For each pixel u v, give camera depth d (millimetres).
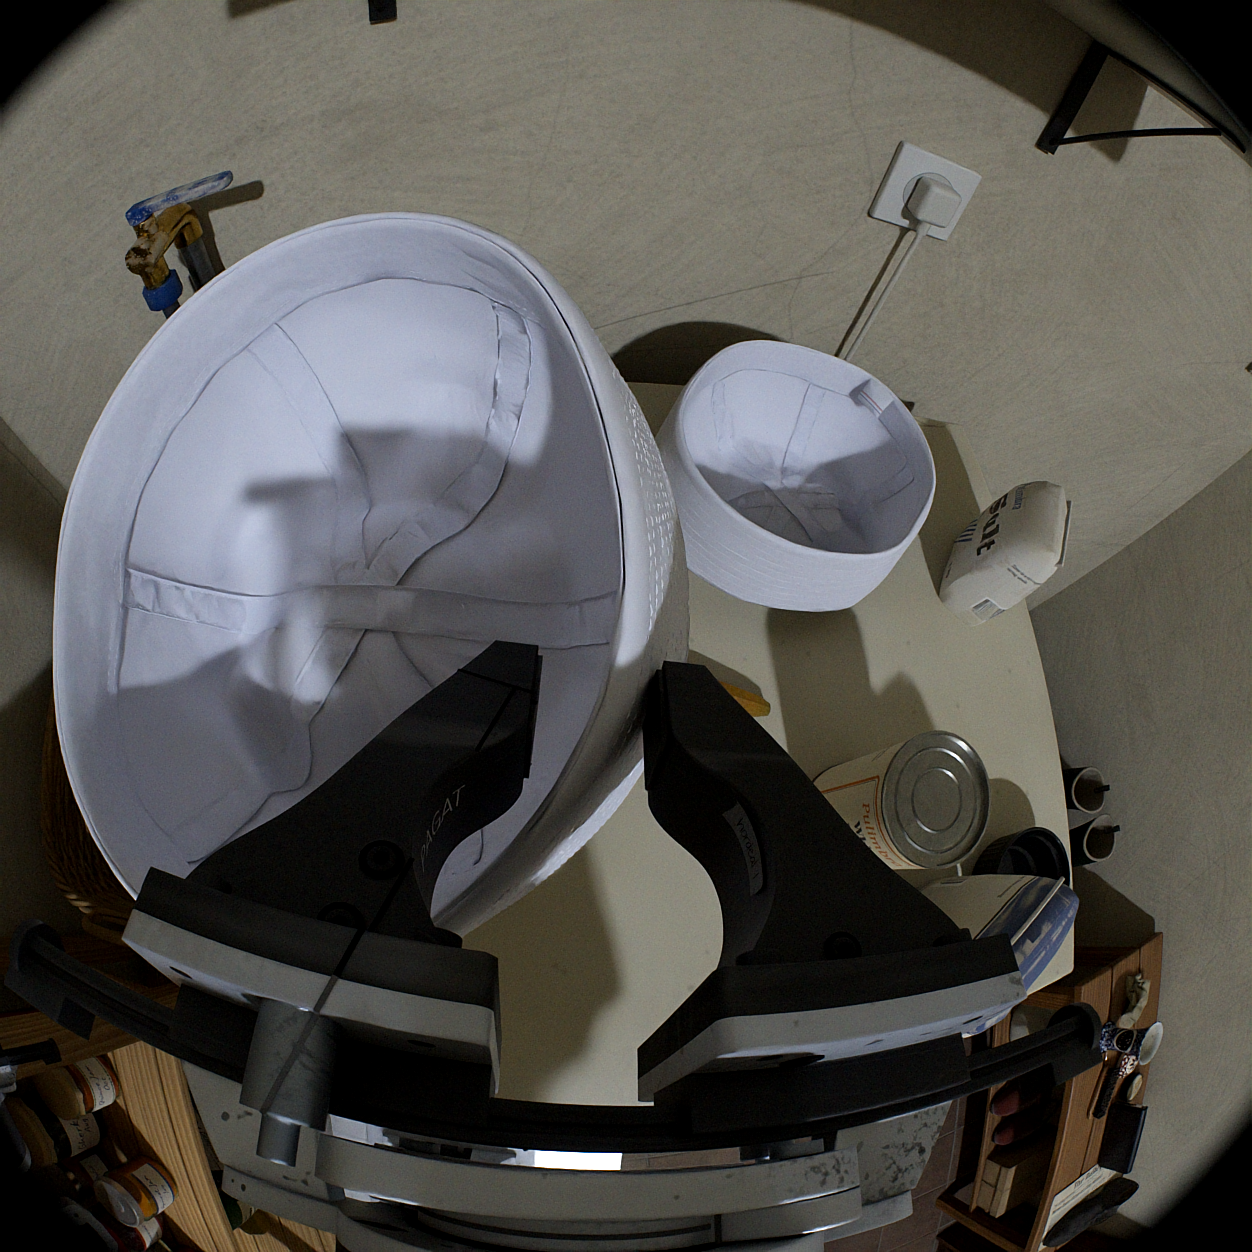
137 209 225
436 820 85
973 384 580
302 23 186
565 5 218
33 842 484
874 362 564
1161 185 241
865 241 414
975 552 392
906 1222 796
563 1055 295
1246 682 628
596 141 333
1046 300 436
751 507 430
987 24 176
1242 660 641
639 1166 878
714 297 491
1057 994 750
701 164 354
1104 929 923
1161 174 230
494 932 320
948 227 374
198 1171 320
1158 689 880
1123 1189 406
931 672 417
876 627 425
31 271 271
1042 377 549
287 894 60
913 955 56
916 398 615
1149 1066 596
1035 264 396
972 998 50
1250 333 350
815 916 70
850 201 376
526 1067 289
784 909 70
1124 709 983
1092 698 1093
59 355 385
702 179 368
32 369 381
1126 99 177
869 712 399
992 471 750
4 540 466
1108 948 855
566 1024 303
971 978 53
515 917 325
